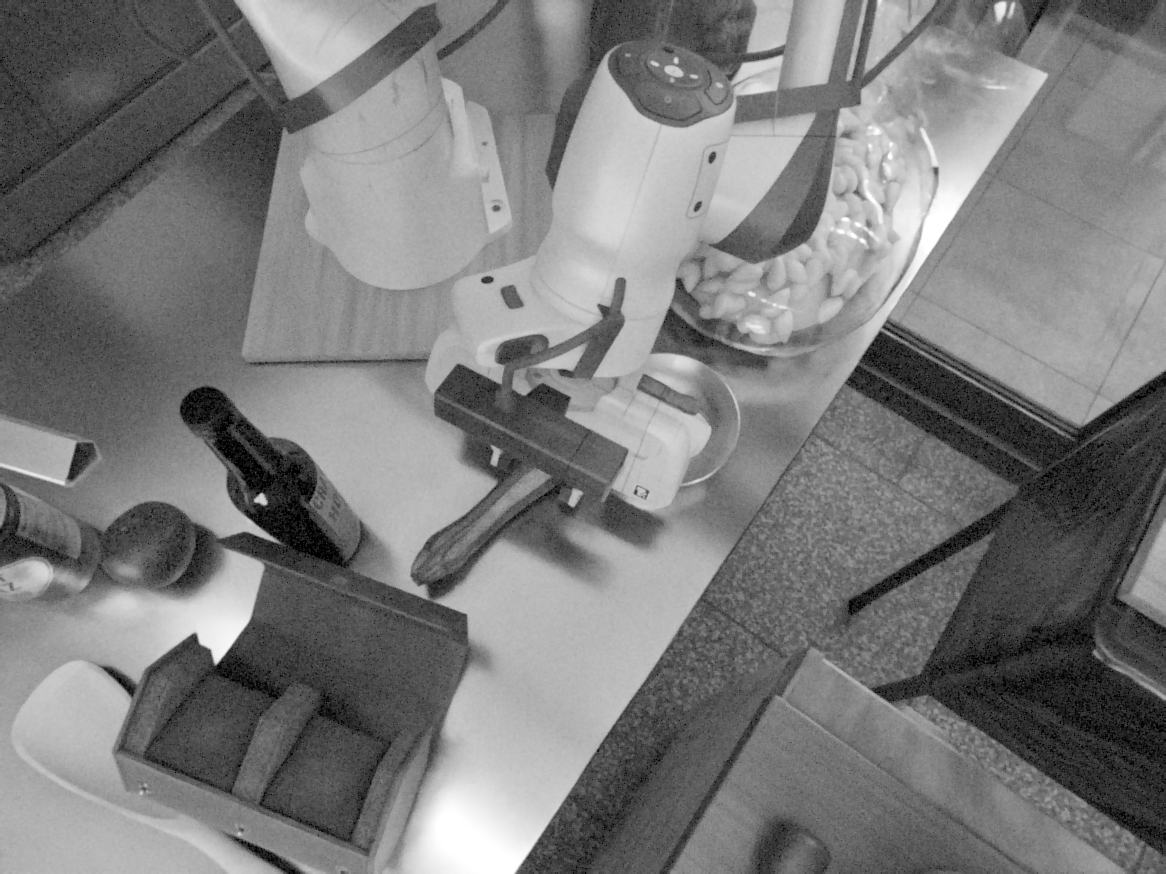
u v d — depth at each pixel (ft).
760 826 1.706
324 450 2.109
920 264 2.345
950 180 2.475
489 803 1.756
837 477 4.916
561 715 1.832
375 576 1.968
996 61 2.688
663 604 1.936
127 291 2.321
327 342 2.193
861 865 1.674
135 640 1.907
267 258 2.311
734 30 2.494
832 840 1.694
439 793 1.765
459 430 2.131
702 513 2.031
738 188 1.581
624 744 4.289
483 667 1.877
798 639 4.513
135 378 2.202
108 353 2.235
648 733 4.311
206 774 1.518
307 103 1.702
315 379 2.197
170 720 1.579
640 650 1.891
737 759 1.763
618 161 1.307
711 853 1.686
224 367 2.214
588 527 2.018
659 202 1.337
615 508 2.038
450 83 2.291
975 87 2.639
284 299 2.252
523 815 1.746
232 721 1.590
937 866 1.673
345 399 2.171
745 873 1.670
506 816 1.745
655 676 4.435
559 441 1.580
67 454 2.060
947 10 3.138
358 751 1.592
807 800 1.726
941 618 4.555
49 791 1.771
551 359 1.553
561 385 1.736
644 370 2.136
